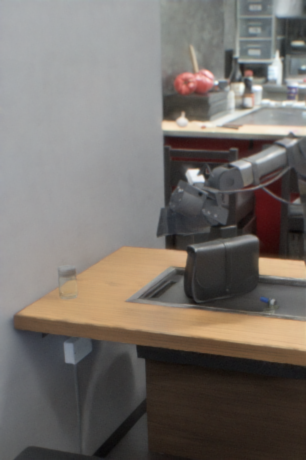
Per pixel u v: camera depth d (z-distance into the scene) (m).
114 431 2.981
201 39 4.837
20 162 2.158
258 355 2.012
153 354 2.351
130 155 2.796
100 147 2.578
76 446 2.701
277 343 2.003
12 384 2.269
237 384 2.733
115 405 2.958
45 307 2.258
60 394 2.545
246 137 4.073
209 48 4.984
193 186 1.996
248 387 2.723
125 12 2.617
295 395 2.676
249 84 4.828
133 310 2.228
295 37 6.712
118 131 2.684
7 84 2.055
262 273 2.514
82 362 2.660
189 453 2.907
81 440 2.711
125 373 3.005
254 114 4.719
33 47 2.144
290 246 4.057
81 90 2.415
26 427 2.374
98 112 2.534
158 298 2.358
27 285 2.274
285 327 2.100
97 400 2.807
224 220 2.059
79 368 2.645
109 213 2.702
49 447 2.523
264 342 2.010
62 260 2.444
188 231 2.123
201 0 4.754
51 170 2.314
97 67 2.489
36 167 2.236
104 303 2.282
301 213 3.960
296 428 2.723
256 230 4.394
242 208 4.164
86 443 2.770
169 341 2.080
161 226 2.174
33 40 2.140
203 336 2.052
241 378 2.719
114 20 2.553
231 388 2.746
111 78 2.586
